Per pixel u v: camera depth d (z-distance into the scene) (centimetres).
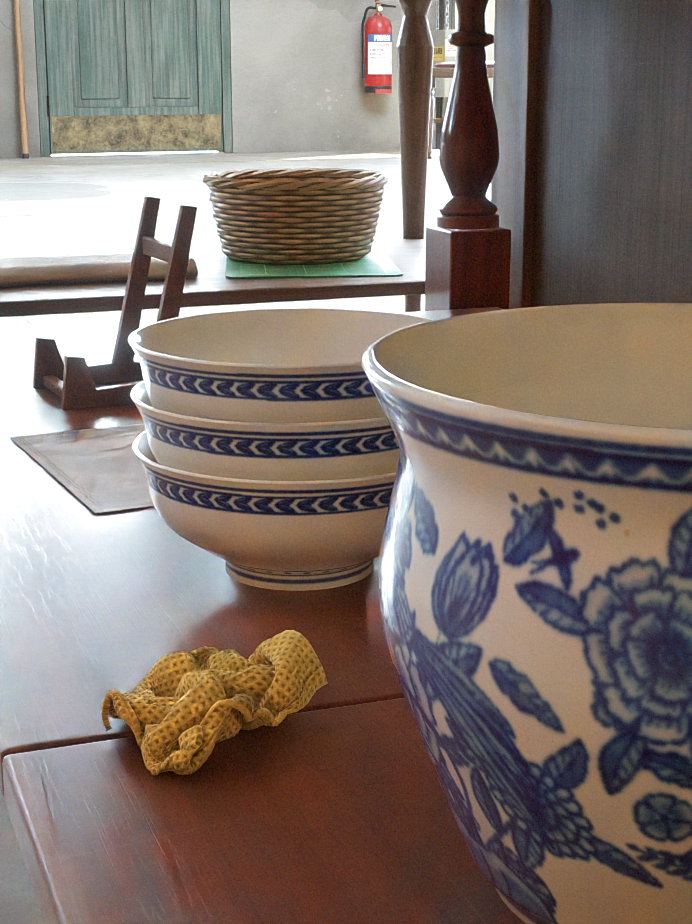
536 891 45.8
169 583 80.2
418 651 45.0
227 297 183.7
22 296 179.1
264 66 814.7
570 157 163.7
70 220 471.4
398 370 49.6
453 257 168.1
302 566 77.2
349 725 63.0
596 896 44.2
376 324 86.4
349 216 202.9
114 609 76.4
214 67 806.1
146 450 81.5
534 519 41.1
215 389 73.3
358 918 48.8
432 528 44.3
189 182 619.8
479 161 166.9
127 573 81.8
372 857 52.5
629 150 152.4
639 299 153.0
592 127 158.8
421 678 45.2
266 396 72.7
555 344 56.2
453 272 168.5
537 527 41.1
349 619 75.0
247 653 70.7
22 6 767.6
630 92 151.3
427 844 53.4
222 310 299.5
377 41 814.8
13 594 78.6
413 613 45.0
